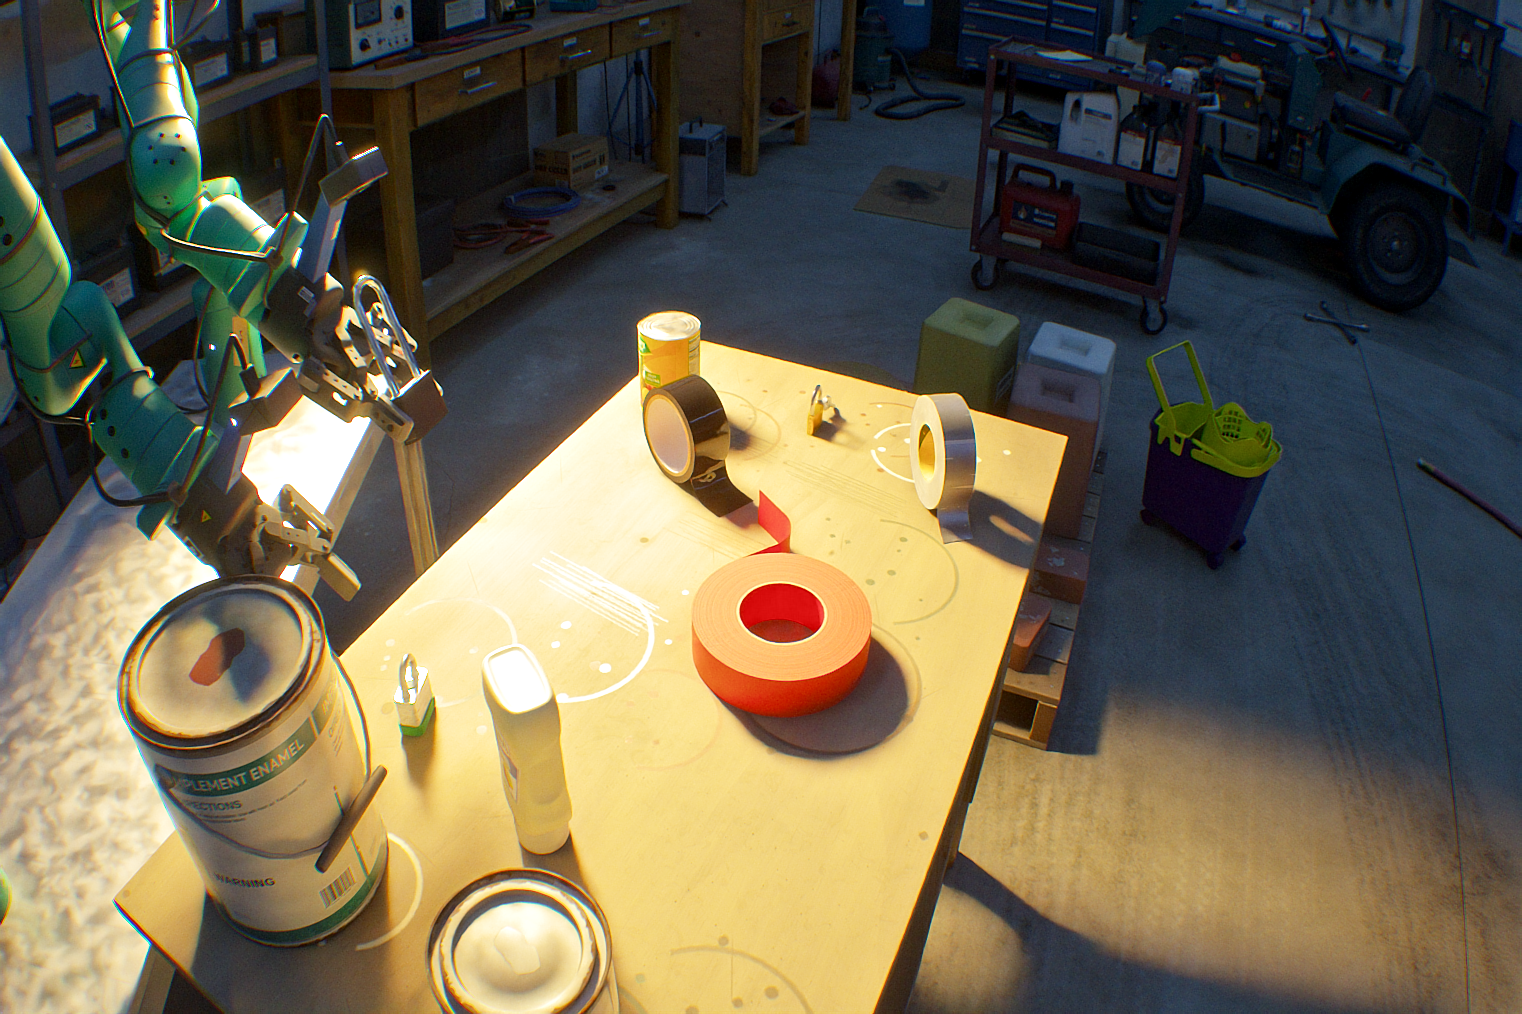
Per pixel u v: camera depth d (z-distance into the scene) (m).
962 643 0.898
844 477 1.110
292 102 2.521
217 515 0.673
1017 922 1.496
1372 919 1.435
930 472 1.070
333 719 0.585
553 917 0.517
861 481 1.105
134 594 0.970
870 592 0.953
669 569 0.969
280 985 0.575
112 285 1.869
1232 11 5.802
